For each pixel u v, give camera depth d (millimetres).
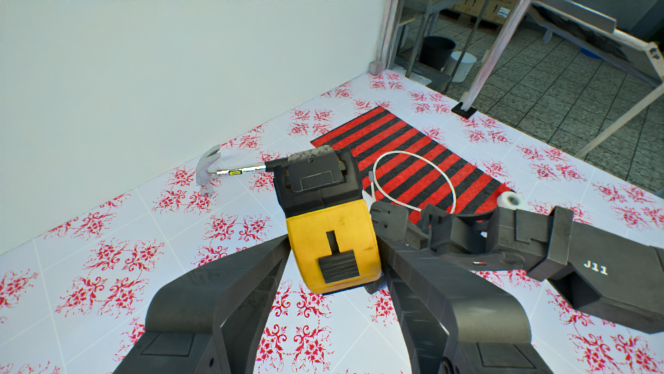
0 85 327
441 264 91
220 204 525
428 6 1078
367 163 611
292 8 554
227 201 531
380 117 731
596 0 2833
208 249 462
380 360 364
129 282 420
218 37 481
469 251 256
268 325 387
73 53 357
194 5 424
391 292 115
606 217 539
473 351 60
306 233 112
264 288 111
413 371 92
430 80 1864
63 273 426
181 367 57
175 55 448
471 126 726
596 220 533
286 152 631
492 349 61
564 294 210
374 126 704
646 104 1007
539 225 217
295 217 114
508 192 539
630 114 1043
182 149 570
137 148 498
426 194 556
